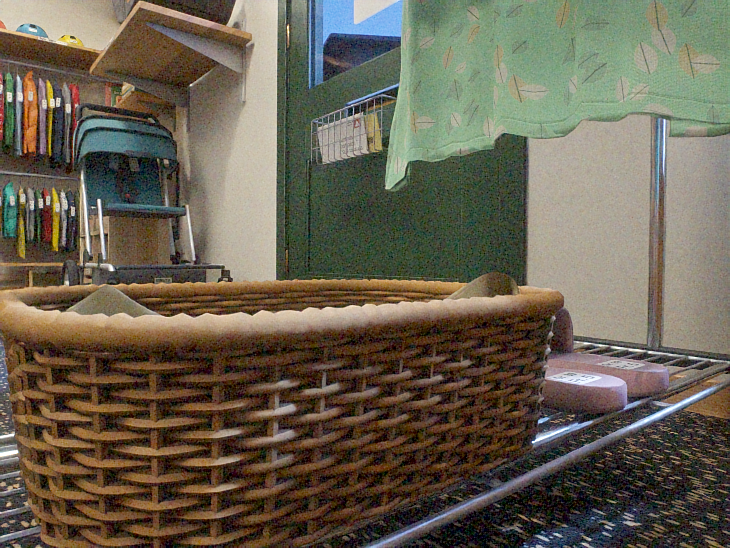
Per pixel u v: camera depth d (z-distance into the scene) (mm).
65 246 3298
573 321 1052
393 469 288
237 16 2262
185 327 204
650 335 830
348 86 1640
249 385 224
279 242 1965
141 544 224
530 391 367
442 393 305
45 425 230
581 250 1037
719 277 847
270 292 539
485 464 339
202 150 2587
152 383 210
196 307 490
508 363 340
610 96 478
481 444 332
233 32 2064
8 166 3354
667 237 910
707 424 806
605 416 473
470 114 628
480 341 324
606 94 480
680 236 893
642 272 944
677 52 435
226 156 2362
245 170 2211
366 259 1597
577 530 488
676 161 896
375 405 272
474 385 325
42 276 3465
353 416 261
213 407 216
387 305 266
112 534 224
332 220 1736
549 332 375
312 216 1831
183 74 2516
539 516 516
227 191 2357
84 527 231
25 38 3064
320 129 1595
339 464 261
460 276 1294
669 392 581
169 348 206
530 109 552
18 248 3288
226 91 2357
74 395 218
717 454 679
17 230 3286
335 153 1565
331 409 252
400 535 266
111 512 220
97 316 207
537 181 1113
